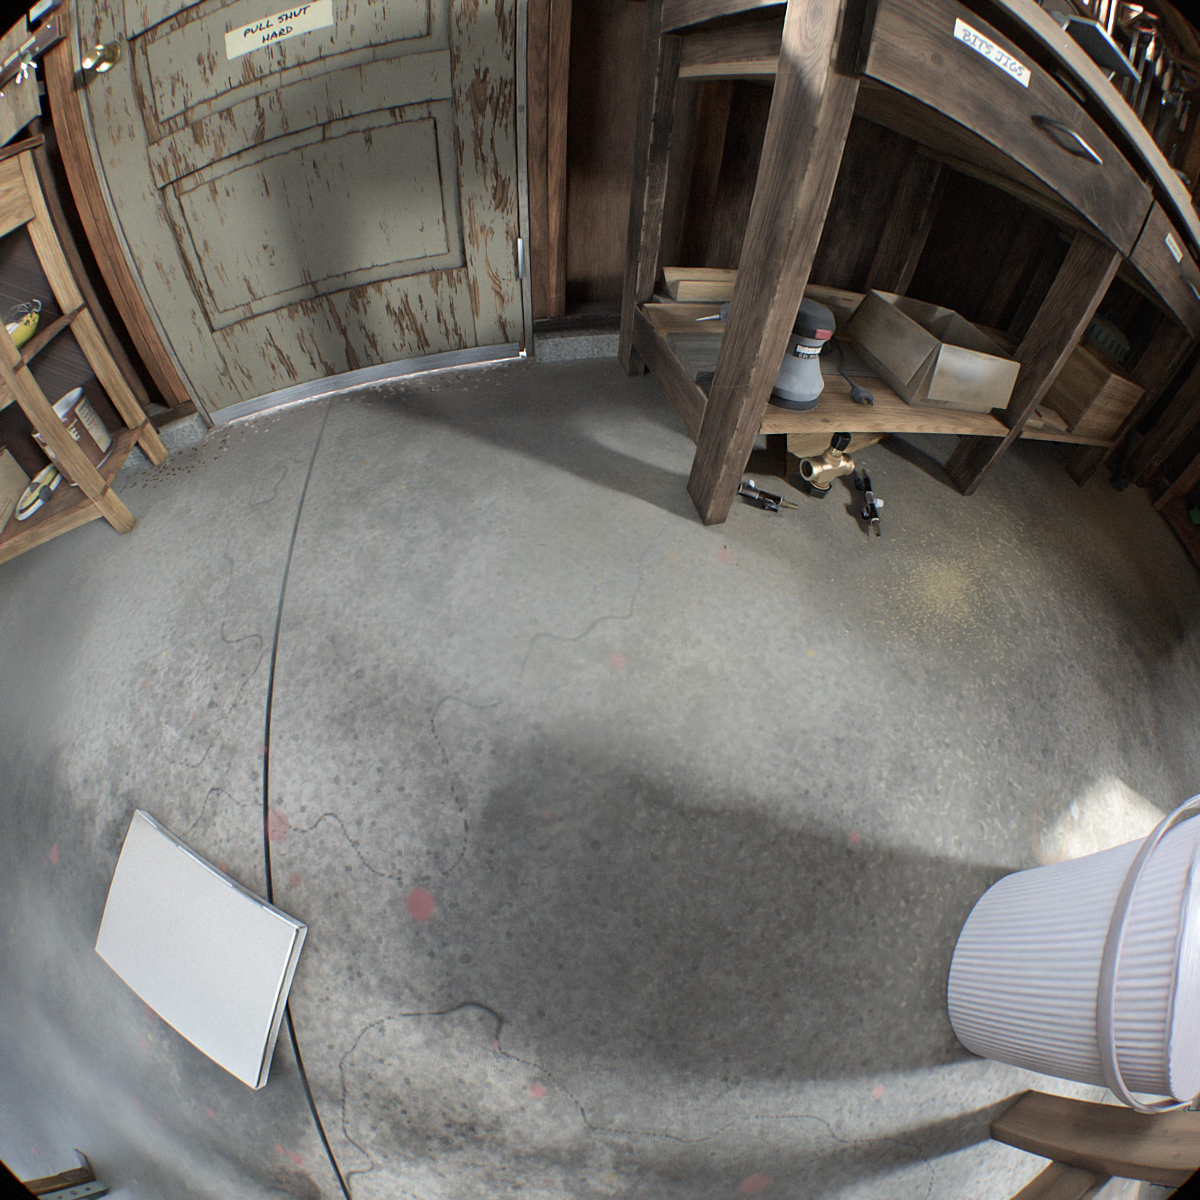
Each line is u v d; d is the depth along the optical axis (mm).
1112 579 753
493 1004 363
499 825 473
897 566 708
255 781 466
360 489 742
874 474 840
